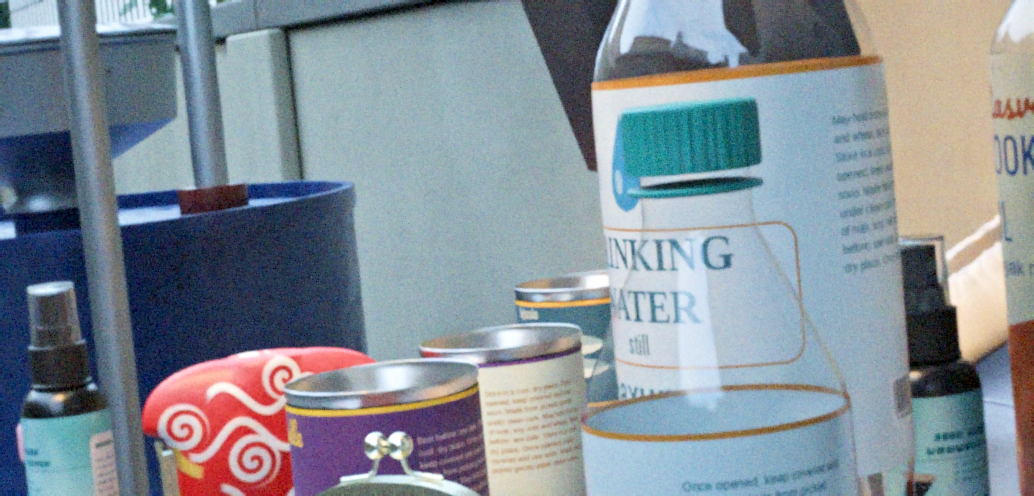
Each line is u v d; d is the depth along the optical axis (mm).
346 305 1965
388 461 783
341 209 1958
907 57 1387
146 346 1779
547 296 1055
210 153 1891
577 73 782
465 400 799
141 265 1775
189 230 1791
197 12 1880
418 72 2305
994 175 1311
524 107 2028
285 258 1869
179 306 1792
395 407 782
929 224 1387
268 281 1852
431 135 2290
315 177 2736
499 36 2066
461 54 2172
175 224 1784
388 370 854
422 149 2324
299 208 1882
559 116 1949
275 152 2789
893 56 1403
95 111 1527
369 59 2462
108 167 1535
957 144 1345
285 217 1865
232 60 2944
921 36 1368
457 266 2264
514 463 921
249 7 2894
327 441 788
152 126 1980
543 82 1975
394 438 710
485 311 2199
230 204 1886
